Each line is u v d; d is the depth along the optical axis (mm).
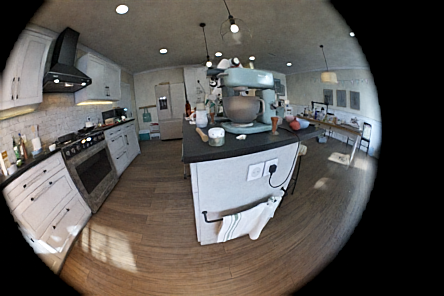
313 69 1925
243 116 490
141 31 1343
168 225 837
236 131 509
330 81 767
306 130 420
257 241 499
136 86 3741
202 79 3236
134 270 312
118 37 1294
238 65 1044
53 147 492
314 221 321
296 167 1249
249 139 433
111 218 821
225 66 1056
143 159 2364
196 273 340
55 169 466
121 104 2892
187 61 3270
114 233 640
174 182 1543
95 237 504
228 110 533
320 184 665
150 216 942
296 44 1174
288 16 536
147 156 2512
